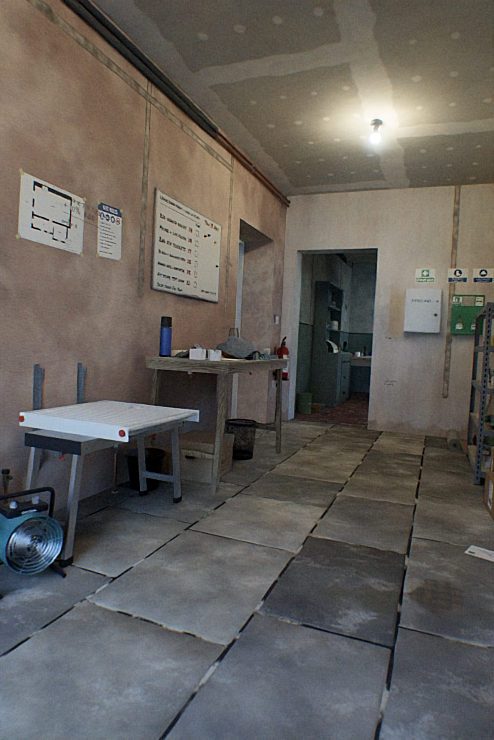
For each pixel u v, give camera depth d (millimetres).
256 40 2694
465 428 4962
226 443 3241
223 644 1417
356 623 1549
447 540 2273
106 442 1992
